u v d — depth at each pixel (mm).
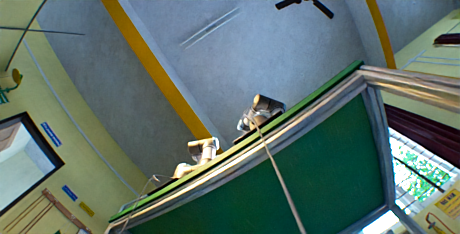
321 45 2831
